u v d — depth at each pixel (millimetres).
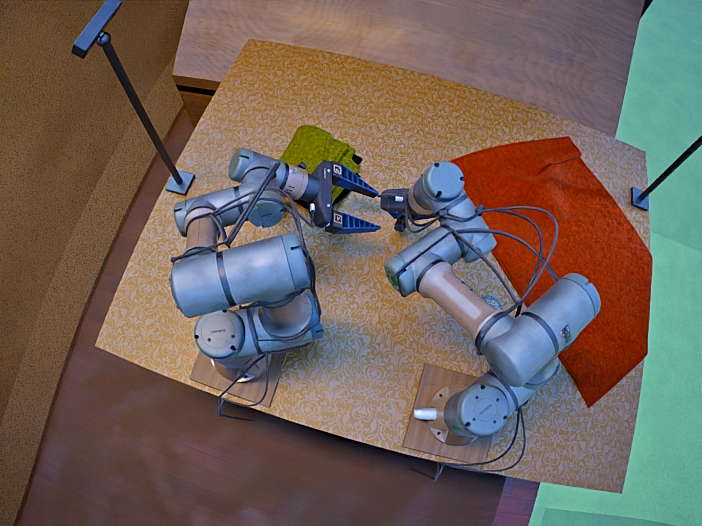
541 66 1426
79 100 1789
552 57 1408
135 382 1730
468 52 1460
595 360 949
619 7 1298
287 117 1179
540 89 1450
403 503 1581
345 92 1211
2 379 1504
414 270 668
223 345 748
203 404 1708
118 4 621
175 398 1713
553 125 1189
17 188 1593
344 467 1632
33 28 1603
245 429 1678
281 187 830
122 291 1006
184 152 1140
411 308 999
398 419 915
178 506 1558
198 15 1566
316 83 1222
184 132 2158
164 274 1022
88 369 1741
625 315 988
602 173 1136
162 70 2095
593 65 1384
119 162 1943
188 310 557
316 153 1071
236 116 1181
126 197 1968
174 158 2103
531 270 1028
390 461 1640
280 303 617
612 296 1005
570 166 1135
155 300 1000
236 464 1628
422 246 683
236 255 563
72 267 1773
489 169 1123
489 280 1023
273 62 1253
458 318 614
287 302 628
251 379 912
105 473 1588
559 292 564
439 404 857
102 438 1640
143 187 2047
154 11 2043
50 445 1613
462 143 1155
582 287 557
